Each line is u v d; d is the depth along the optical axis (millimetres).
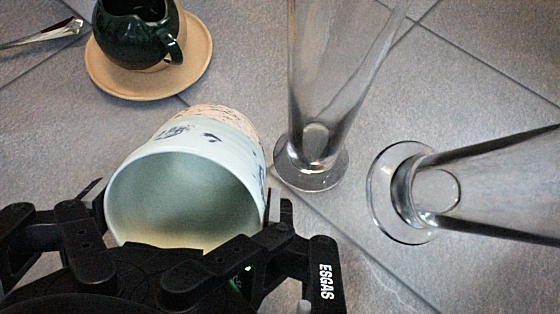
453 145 374
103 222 186
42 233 162
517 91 406
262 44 425
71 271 129
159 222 219
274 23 440
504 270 320
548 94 406
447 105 395
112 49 345
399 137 376
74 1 446
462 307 306
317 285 138
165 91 378
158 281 132
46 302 87
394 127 381
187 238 221
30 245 163
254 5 452
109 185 176
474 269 320
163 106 384
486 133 381
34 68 400
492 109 395
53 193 339
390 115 387
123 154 358
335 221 335
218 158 169
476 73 416
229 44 423
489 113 392
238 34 431
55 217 161
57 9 439
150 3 395
